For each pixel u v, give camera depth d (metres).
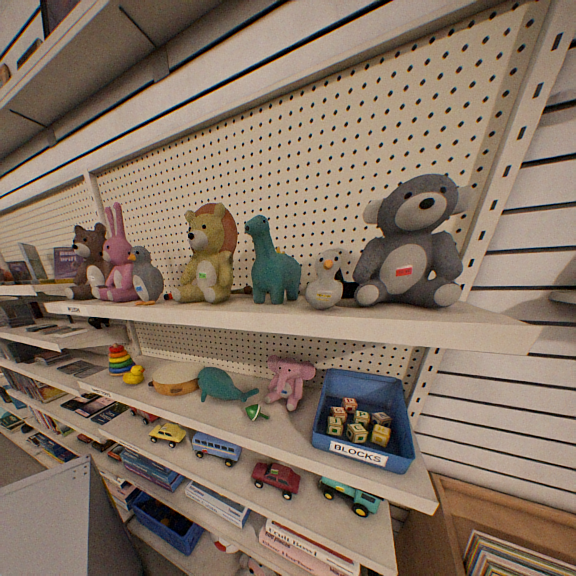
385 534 0.542
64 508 0.644
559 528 0.571
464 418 0.609
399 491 0.388
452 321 0.271
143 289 0.544
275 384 0.661
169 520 1.244
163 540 1.152
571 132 0.367
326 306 0.361
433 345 0.279
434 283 0.333
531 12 0.321
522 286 0.470
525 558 0.454
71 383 0.978
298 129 0.494
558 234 0.414
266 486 0.677
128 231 0.844
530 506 0.596
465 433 0.623
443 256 0.342
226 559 1.063
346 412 0.591
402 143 0.430
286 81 0.454
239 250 0.670
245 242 0.652
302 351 0.708
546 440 0.547
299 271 0.485
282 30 0.474
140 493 1.231
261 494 0.653
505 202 0.385
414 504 0.385
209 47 0.552
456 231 0.444
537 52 0.320
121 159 0.713
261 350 0.780
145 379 0.852
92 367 1.119
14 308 1.239
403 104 0.410
